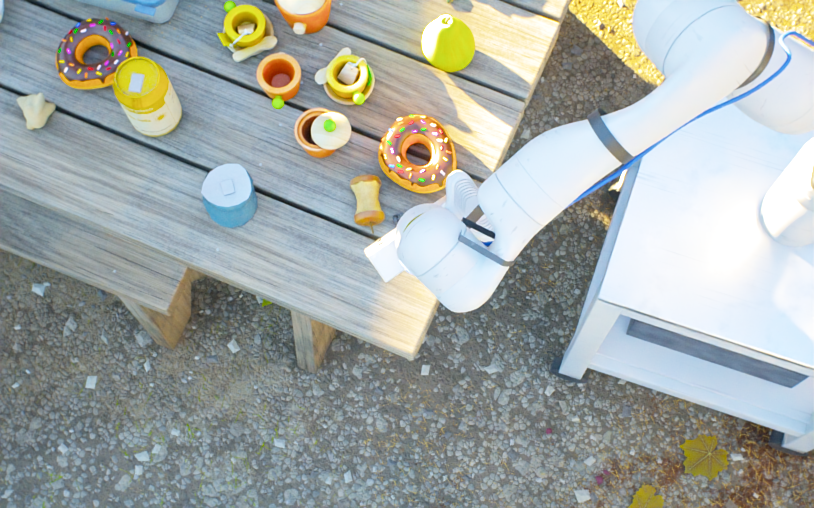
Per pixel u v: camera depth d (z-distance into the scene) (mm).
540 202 1158
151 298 1877
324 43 1647
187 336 2301
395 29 1653
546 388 2274
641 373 2071
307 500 2216
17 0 1665
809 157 1543
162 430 2251
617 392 2272
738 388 2052
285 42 1648
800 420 2038
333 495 2218
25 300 2320
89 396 2269
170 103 1546
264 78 1597
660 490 2222
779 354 1681
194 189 1589
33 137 1609
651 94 1114
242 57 1624
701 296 1704
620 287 1707
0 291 2325
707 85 1107
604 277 1712
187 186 1590
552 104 2434
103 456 2238
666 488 2223
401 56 1642
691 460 2232
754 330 1690
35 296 2323
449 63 1594
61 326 2306
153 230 1573
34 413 2260
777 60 1229
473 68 1637
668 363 2064
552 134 1158
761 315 1696
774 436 2199
